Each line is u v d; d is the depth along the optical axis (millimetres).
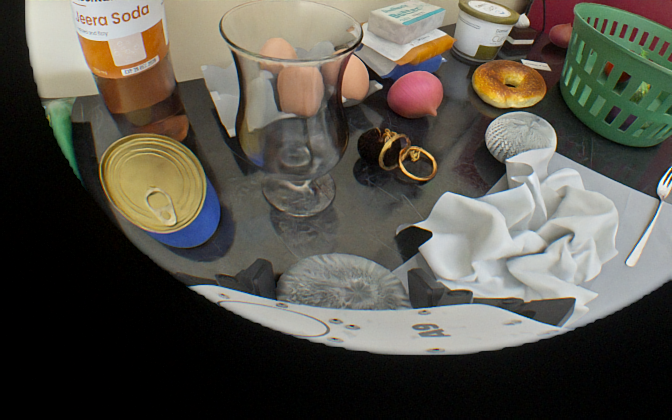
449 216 142
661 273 56
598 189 189
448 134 254
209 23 228
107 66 90
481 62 423
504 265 114
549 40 585
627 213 153
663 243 100
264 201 134
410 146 214
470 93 334
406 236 136
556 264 98
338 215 142
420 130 252
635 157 234
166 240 54
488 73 344
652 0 521
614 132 257
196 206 86
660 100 368
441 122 270
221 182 134
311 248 110
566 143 259
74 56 112
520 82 353
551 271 96
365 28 336
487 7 432
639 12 544
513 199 143
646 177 199
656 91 213
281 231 115
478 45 408
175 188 90
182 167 107
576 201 143
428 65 342
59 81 90
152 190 77
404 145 228
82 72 121
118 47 95
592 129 283
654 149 247
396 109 248
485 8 424
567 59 370
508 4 765
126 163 81
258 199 133
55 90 81
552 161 229
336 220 138
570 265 92
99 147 88
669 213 137
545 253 107
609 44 258
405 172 187
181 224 68
